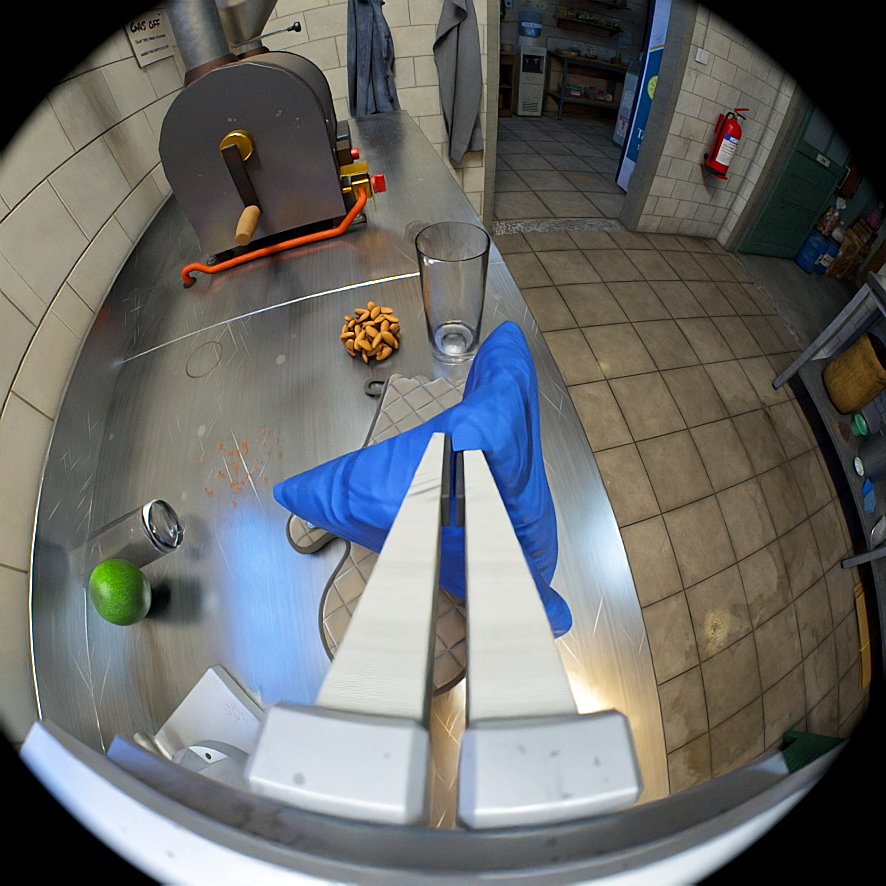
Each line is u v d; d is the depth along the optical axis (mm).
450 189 571
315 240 511
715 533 1086
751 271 1754
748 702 772
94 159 308
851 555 907
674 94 972
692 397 1340
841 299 1701
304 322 436
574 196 2082
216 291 490
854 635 729
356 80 929
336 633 242
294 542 293
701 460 1219
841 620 791
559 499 320
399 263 474
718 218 1724
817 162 944
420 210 539
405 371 391
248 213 378
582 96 2888
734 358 1423
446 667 224
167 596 295
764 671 811
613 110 3055
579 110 3204
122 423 394
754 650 861
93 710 223
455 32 753
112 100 289
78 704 206
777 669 798
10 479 219
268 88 281
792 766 442
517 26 2146
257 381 401
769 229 1606
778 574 968
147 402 405
